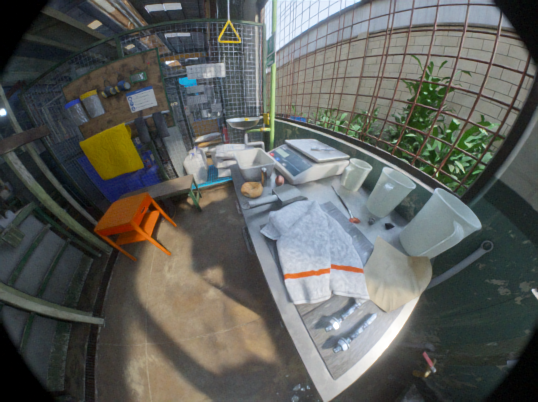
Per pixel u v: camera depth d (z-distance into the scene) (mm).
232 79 1736
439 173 694
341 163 521
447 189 227
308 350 132
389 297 174
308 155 512
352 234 318
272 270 254
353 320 159
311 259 241
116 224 579
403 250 261
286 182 524
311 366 110
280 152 632
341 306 184
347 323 157
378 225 342
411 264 215
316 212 316
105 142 645
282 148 655
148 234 813
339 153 541
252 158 637
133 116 742
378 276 218
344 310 177
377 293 189
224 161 1680
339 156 507
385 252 261
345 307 181
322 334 149
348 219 363
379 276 217
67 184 868
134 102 674
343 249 251
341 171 561
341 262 235
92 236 664
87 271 582
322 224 289
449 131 496
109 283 615
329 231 296
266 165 468
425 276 162
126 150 809
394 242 287
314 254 247
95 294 479
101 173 753
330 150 524
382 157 453
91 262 673
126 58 404
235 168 620
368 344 119
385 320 144
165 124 881
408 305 152
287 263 245
